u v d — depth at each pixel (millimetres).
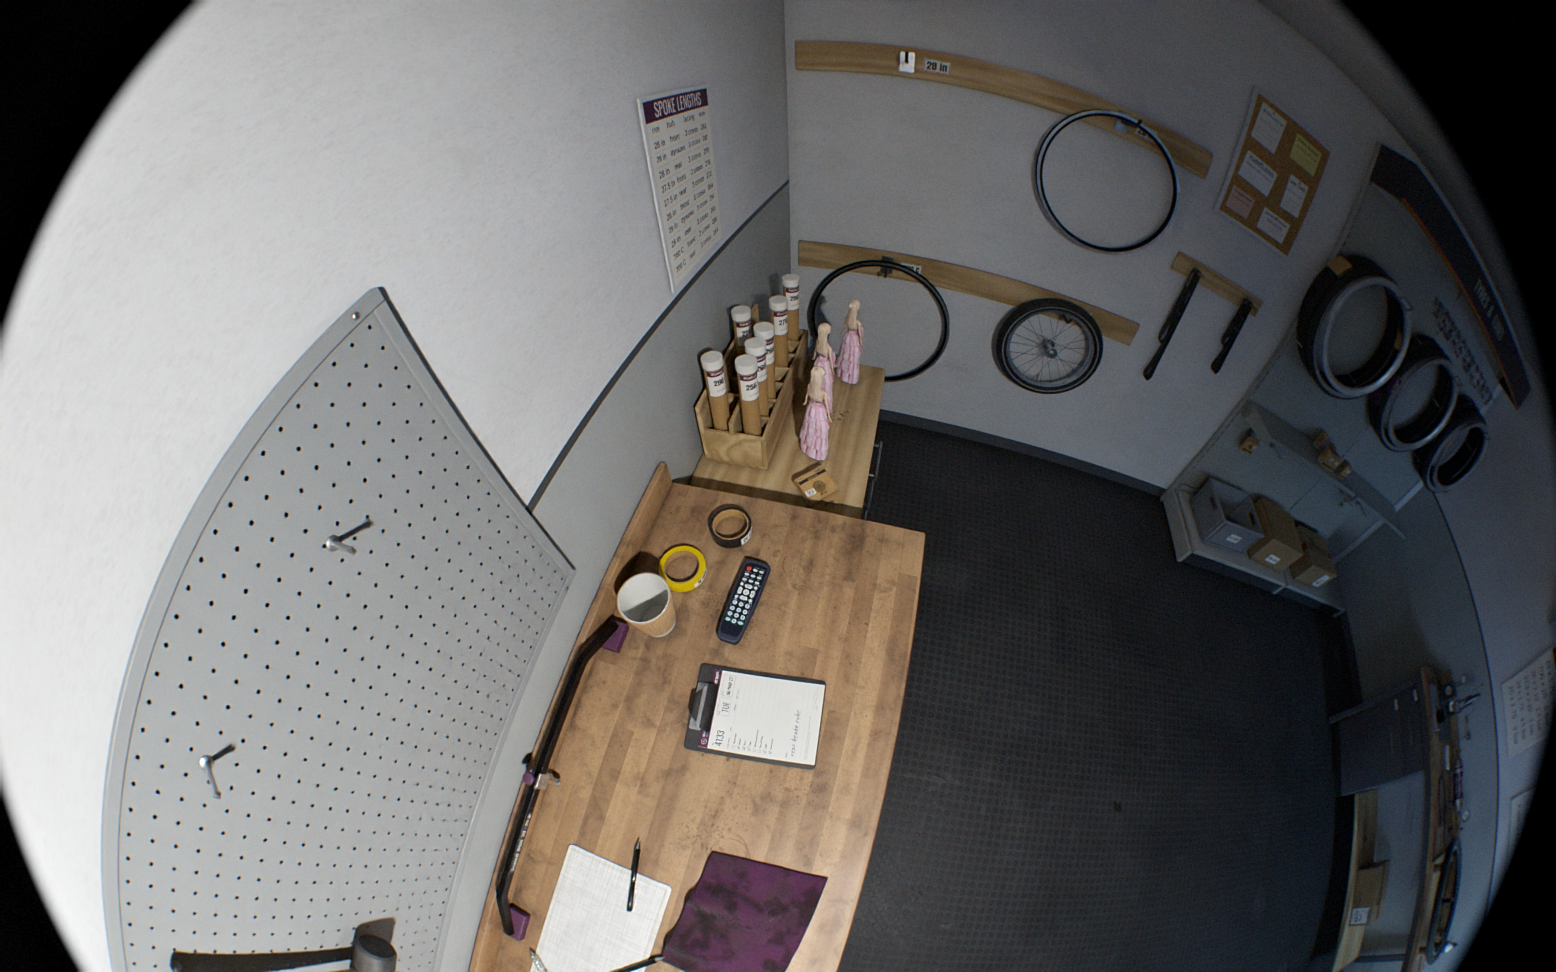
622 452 843
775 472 1222
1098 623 1747
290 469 233
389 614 373
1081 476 2167
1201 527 1755
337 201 185
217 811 145
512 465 552
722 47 606
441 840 455
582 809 712
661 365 903
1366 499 986
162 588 119
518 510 560
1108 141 815
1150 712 1515
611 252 612
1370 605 1218
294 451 233
